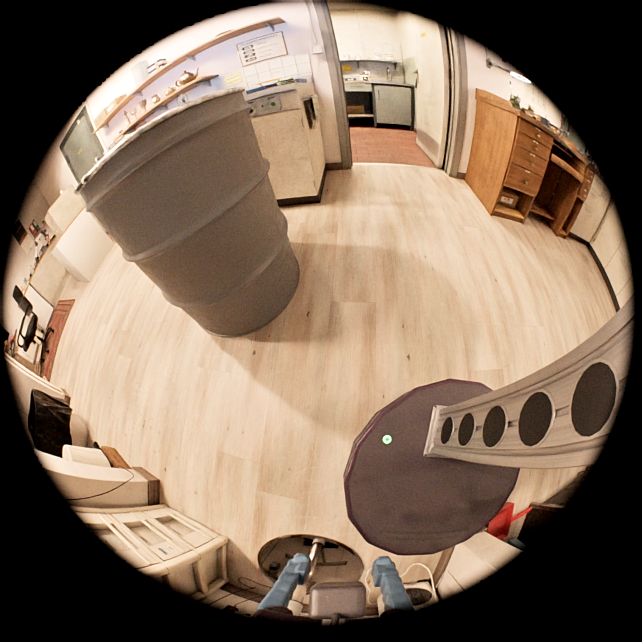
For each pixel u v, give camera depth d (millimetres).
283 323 939
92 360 1015
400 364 776
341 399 746
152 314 1106
